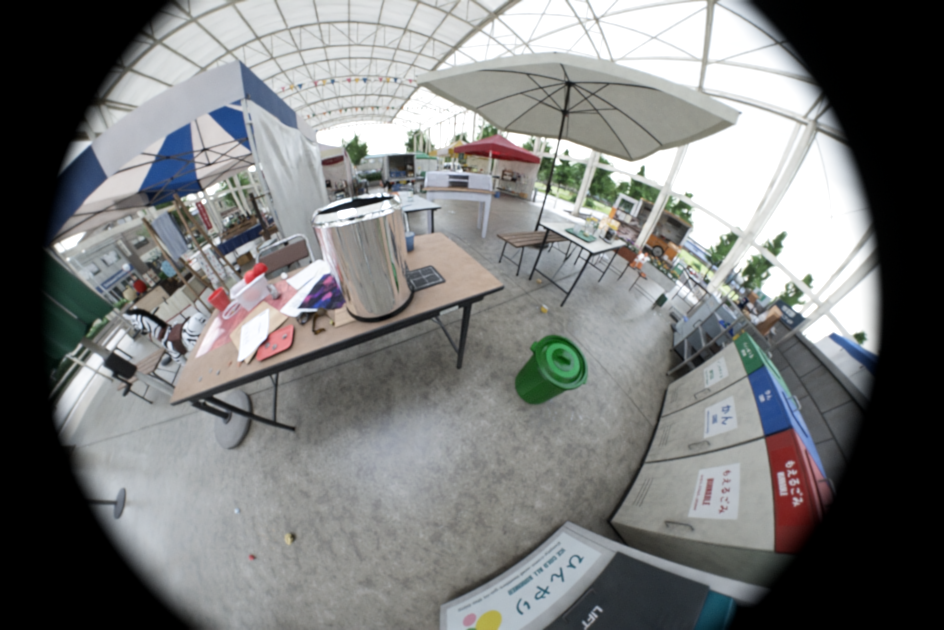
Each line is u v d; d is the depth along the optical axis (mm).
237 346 295
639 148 1197
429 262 696
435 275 625
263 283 453
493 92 1327
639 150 1240
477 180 2260
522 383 889
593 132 1655
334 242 272
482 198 2240
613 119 1073
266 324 381
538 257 1666
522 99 1492
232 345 294
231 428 388
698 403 388
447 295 552
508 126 2589
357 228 270
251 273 413
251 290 405
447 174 2334
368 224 279
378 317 444
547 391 722
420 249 781
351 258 305
